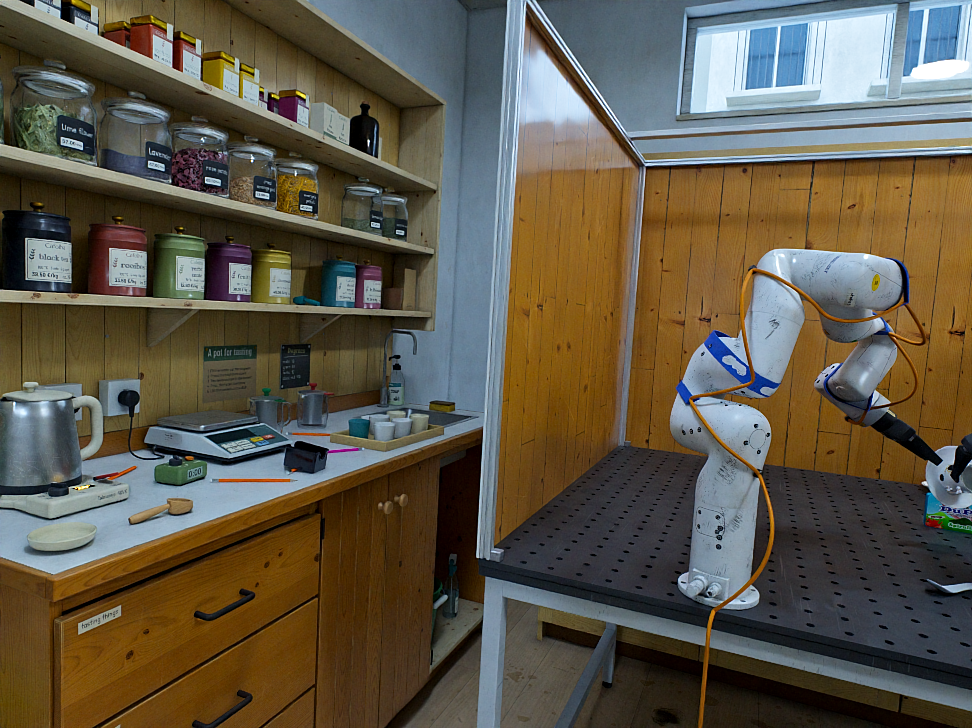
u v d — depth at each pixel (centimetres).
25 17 116.4
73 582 92.1
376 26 248.6
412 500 188.2
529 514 137.9
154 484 137.3
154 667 109.1
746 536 99.4
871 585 111.2
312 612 148.4
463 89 320.3
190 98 158.4
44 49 131.4
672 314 215.2
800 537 134.9
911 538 138.4
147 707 108.5
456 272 328.7
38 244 125.6
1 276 133.2
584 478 174.6
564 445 159.0
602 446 199.9
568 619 250.3
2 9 113.5
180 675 115.9
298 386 221.7
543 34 118.7
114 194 150.7
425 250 256.7
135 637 105.1
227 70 161.0
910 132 246.9
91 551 100.0
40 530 102.3
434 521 202.8
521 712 210.7
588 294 167.9
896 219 188.1
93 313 152.2
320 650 152.7
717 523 99.6
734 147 272.4
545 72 123.2
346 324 244.8
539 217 127.3
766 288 101.1
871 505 163.4
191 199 151.9
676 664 241.4
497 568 112.0
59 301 125.5
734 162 203.1
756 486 99.4
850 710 218.4
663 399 218.0
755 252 203.9
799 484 181.5
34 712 96.4
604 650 211.1
